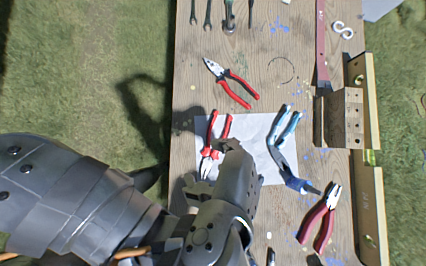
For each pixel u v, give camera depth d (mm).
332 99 405
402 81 1283
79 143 1104
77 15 1175
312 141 428
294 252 401
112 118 1125
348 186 425
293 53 445
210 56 427
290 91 435
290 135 408
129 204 120
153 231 127
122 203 118
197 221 123
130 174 480
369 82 396
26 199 96
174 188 393
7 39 1102
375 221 375
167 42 1202
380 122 1245
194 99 415
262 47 440
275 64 439
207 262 95
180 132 405
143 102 1157
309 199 415
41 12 1159
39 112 1078
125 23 1161
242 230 147
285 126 425
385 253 364
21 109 1051
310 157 424
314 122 433
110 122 1130
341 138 372
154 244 110
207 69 424
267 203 406
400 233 1158
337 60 453
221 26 437
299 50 447
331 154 429
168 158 1117
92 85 1142
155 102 1159
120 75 1145
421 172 1203
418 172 1196
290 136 424
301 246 403
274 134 406
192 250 101
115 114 1137
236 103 422
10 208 94
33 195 98
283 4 455
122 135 1113
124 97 1106
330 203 404
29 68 1083
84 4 1186
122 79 1160
